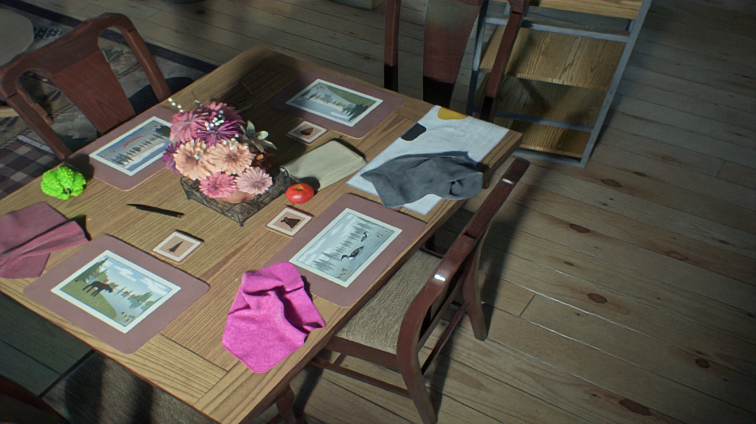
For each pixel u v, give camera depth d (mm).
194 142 1424
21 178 2709
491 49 2529
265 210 1601
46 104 3046
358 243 1517
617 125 2890
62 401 1563
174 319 1386
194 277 1464
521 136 1775
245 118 1847
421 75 3175
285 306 1401
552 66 2445
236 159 1394
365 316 1707
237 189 1522
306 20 3530
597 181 2654
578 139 2741
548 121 2547
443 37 2045
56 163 2768
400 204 1595
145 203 1625
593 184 2643
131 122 1834
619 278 2320
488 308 2240
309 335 1355
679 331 2168
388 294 1756
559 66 2444
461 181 1629
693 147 2782
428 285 1193
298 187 1586
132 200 1632
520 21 1892
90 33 1751
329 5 3631
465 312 2048
